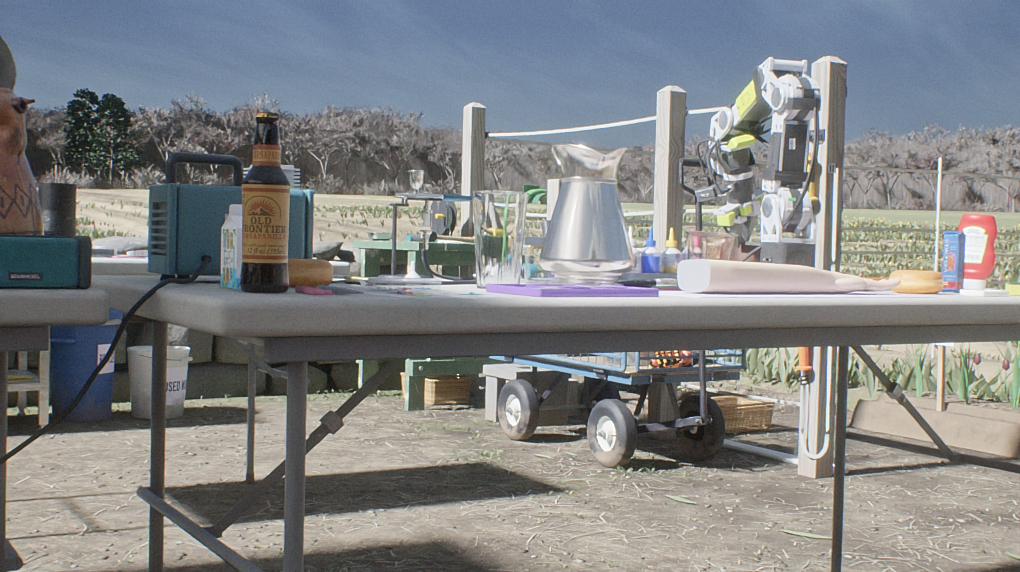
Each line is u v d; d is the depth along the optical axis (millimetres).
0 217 1607
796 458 4710
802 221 2241
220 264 1859
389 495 3930
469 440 5051
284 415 5617
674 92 5138
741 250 2493
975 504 4029
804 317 1878
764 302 1838
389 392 6554
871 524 3695
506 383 5117
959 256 2293
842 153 4404
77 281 1561
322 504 3772
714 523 3653
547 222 2210
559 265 1940
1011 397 5369
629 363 4596
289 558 1528
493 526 3541
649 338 1758
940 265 21702
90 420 5265
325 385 6450
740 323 1815
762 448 4914
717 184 2390
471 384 6654
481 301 1594
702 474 4433
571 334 1690
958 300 2059
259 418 5505
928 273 2190
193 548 3206
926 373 6375
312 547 3248
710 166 2509
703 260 1891
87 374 5243
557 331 1662
